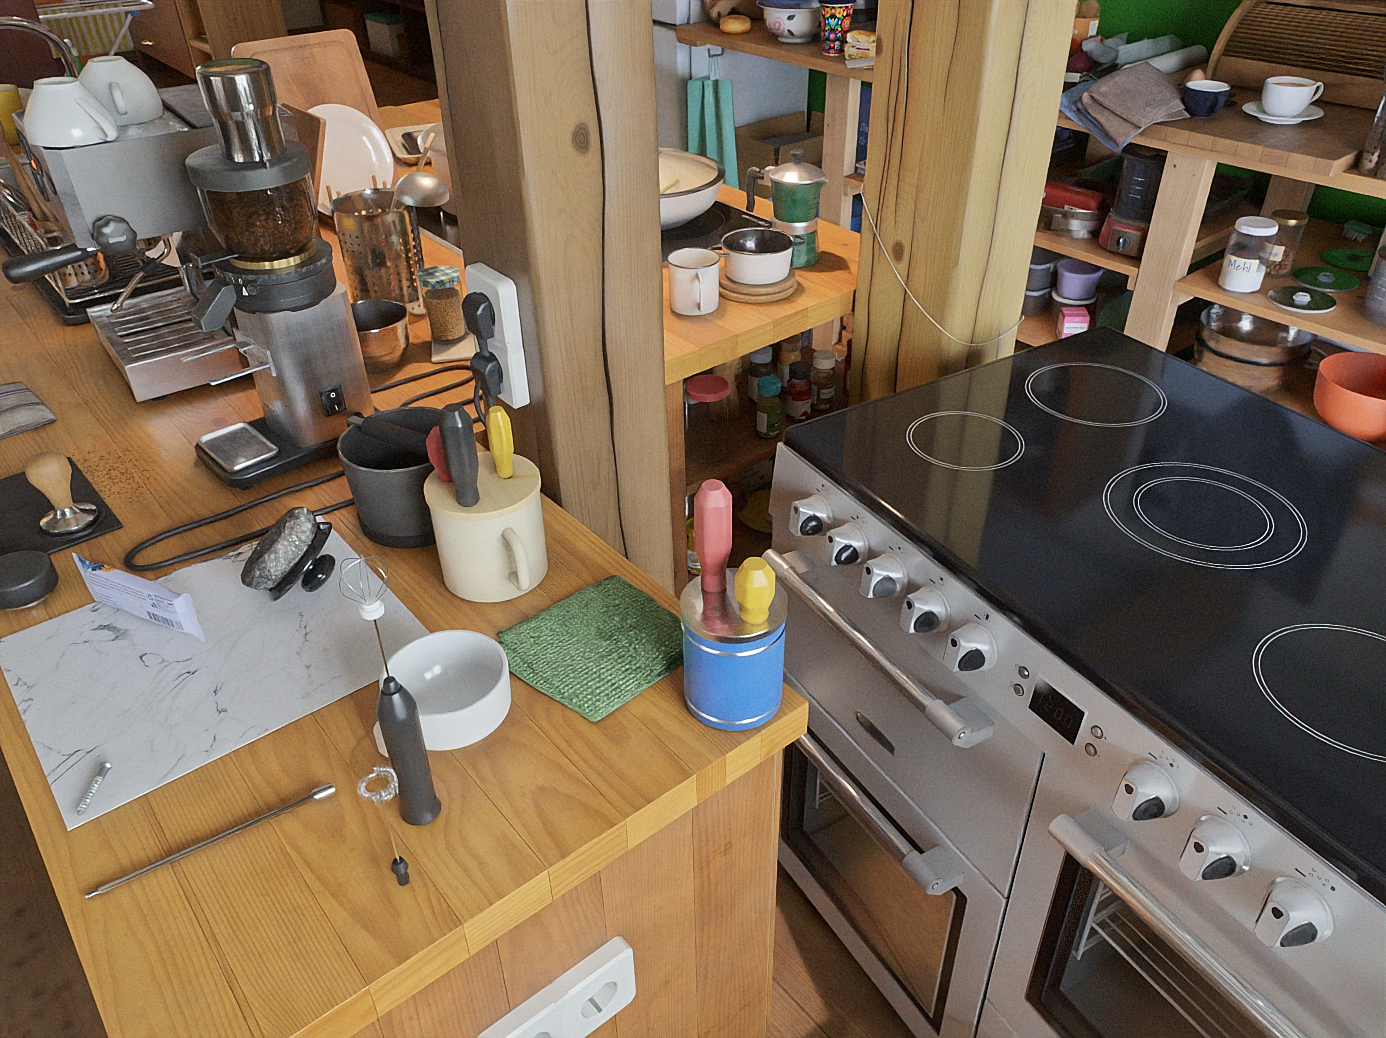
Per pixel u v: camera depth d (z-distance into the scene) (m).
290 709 0.969
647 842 0.918
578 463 1.244
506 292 1.129
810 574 1.380
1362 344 2.121
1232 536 1.161
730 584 0.923
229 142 1.134
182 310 1.559
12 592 1.074
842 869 1.724
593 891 0.898
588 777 0.898
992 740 1.165
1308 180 2.069
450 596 1.100
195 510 1.239
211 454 1.283
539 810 0.870
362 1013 0.757
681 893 0.995
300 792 0.891
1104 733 1.007
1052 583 1.100
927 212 1.549
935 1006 1.475
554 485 1.249
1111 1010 1.292
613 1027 1.024
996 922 1.272
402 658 0.947
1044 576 1.110
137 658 1.030
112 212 1.311
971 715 1.158
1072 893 1.133
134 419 1.419
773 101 3.713
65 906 0.807
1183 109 2.266
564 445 1.217
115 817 0.875
